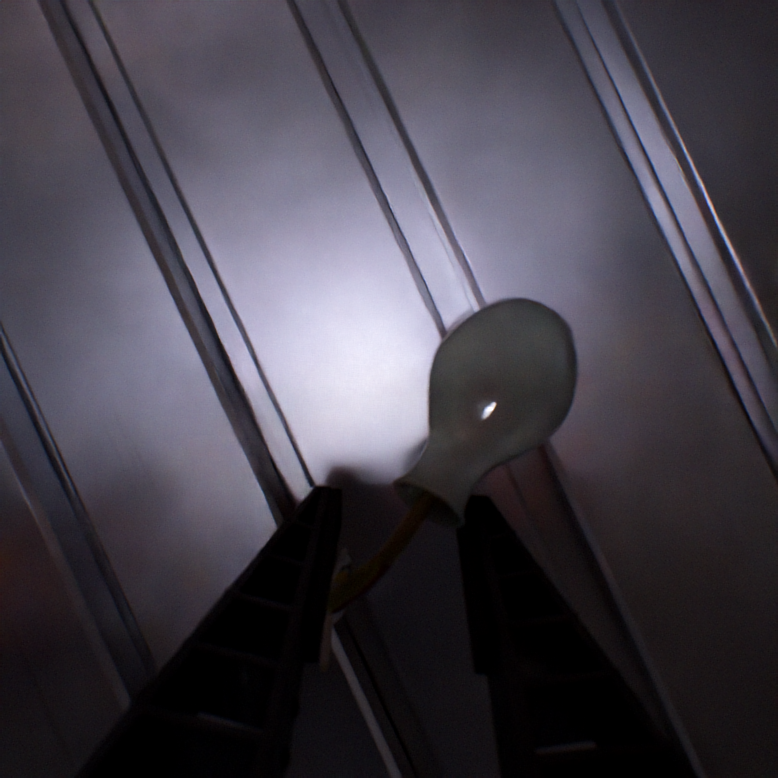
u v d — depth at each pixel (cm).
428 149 11.9
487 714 12.1
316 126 12.1
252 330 12.3
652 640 11.9
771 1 11.5
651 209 11.8
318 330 12.2
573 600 13.1
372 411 12.1
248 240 12.2
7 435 12.8
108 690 12.6
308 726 12.4
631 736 6.7
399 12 11.9
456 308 13.2
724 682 11.8
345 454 12.2
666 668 11.8
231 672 7.1
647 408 11.8
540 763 6.0
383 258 12.1
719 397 11.7
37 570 12.7
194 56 12.2
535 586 8.7
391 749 12.5
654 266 11.7
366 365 12.1
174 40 12.2
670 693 11.9
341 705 12.3
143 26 12.3
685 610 11.8
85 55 13.6
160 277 12.4
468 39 11.9
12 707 12.8
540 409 9.4
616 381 11.8
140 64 12.3
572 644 7.8
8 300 12.6
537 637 7.9
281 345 12.2
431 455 9.4
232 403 12.6
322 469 12.2
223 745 6.2
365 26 12.0
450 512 9.7
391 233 12.0
